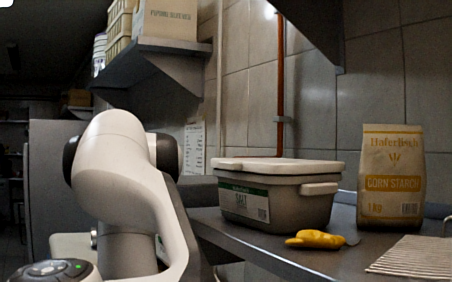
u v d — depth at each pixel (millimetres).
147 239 669
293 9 802
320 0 839
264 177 537
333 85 893
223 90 1389
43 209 2537
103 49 2371
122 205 447
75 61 5295
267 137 1138
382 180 547
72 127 2641
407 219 536
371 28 780
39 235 2517
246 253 498
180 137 1755
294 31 1024
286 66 1058
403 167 537
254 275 1184
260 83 1175
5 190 6240
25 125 6991
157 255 928
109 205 452
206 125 1511
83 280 229
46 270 240
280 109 1022
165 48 1527
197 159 1566
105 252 638
